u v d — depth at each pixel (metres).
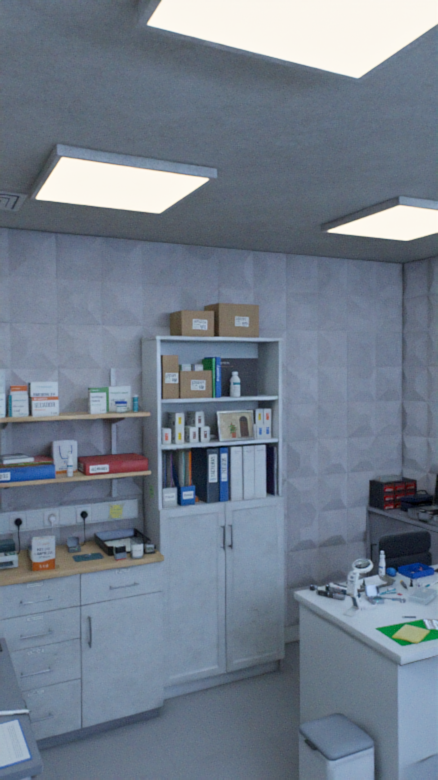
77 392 3.444
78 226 3.275
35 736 2.953
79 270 3.446
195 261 3.738
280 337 4.031
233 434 3.619
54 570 2.986
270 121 1.906
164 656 3.409
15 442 3.334
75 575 3.014
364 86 1.679
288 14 1.275
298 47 1.404
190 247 3.755
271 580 3.709
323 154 2.202
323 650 2.863
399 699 2.418
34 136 2.019
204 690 3.551
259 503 3.650
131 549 3.295
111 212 2.987
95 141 2.063
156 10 1.258
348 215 3.062
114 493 3.536
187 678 3.474
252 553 3.646
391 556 3.345
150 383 3.472
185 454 3.544
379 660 2.509
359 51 1.425
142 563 3.152
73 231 3.392
